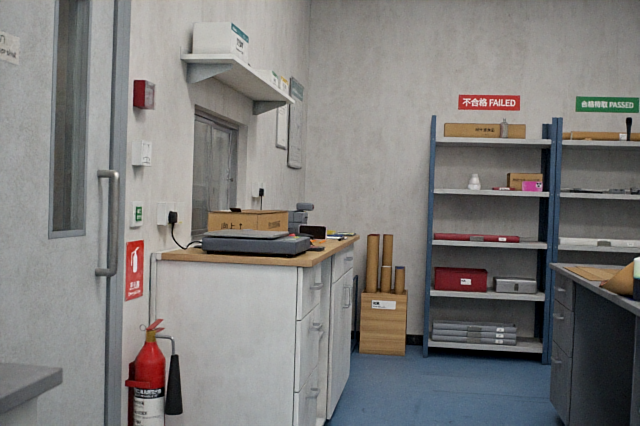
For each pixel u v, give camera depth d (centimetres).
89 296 207.5
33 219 175.9
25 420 100.9
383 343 522.1
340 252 354.8
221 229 297.1
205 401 251.7
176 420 253.5
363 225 566.6
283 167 484.1
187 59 276.2
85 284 204.8
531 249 547.2
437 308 559.1
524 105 545.7
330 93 568.5
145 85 232.8
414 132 559.0
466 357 522.5
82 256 202.4
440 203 557.1
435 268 549.1
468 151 553.0
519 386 443.2
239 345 249.4
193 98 293.7
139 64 237.4
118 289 224.7
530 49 544.1
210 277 250.5
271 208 451.0
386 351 521.9
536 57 543.6
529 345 514.2
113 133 217.7
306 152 572.4
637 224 534.7
